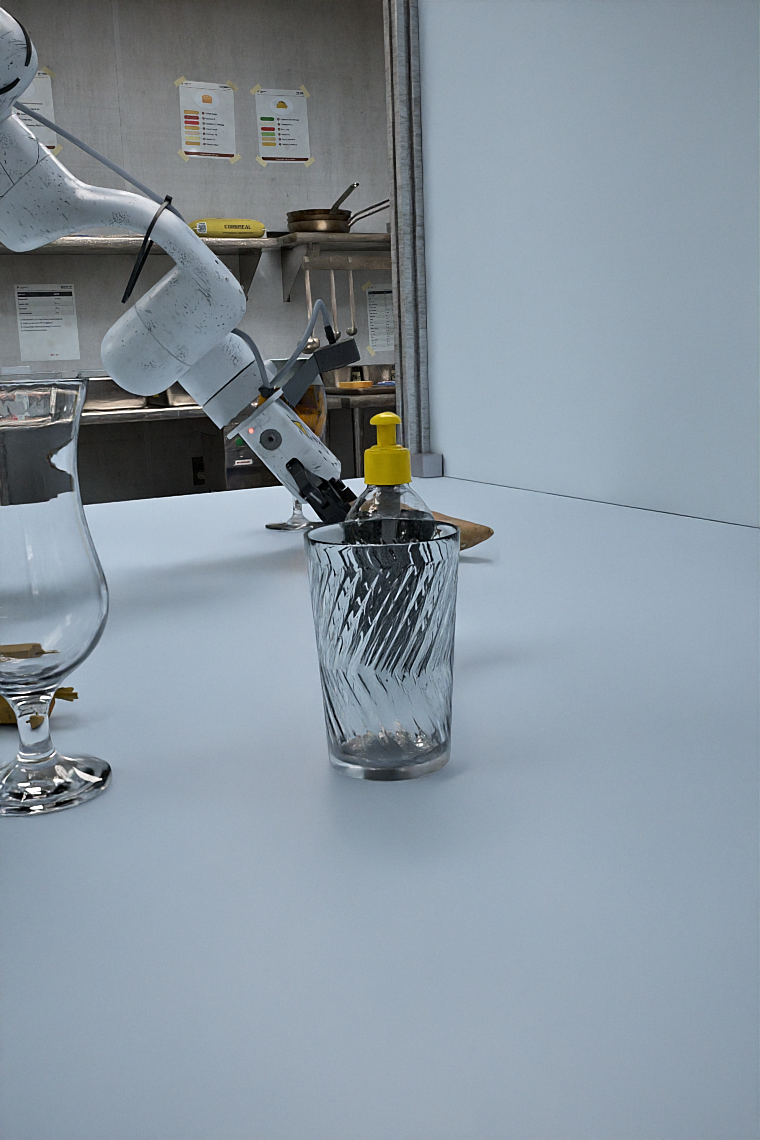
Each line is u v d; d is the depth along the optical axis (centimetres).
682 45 114.8
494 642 73.7
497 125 146.1
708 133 113.3
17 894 40.9
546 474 146.4
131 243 375.1
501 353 152.2
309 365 104.2
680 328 120.7
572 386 139.0
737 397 114.6
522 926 37.4
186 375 102.5
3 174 86.3
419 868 41.9
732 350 114.3
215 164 412.9
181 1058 30.9
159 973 35.3
